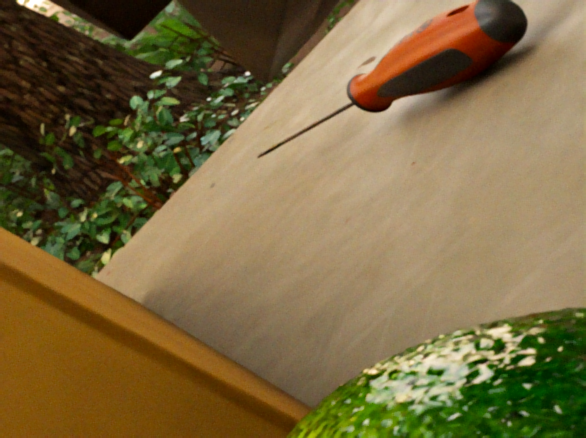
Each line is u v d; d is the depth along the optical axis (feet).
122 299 1.293
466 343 0.405
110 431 0.598
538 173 1.066
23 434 0.587
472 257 1.042
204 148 13.782
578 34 1.241
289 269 1.381
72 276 1.084
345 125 1.647
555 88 1.181
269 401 0.655
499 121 1.229
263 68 0.462
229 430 0.613
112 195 17.986
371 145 1.493
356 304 1.158
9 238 1.253
